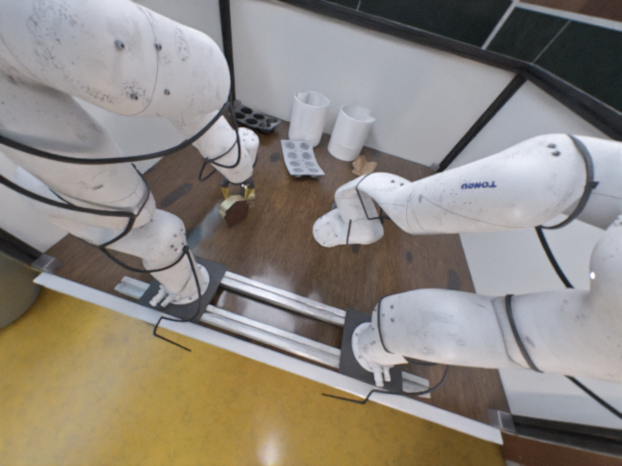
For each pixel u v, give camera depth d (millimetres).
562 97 713
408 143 1301
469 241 953
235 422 1101
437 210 255
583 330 180
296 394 1216
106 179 242
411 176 1265
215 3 987
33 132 186
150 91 184
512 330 232
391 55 1014
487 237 868
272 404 1170
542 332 212
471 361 248
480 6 1058
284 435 1105
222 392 1163
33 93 188
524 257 704
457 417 577
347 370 555
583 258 561
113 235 357
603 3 1384
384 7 1174
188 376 1178
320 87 1197
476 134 1134
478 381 640
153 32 171
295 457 1064
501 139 963
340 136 1144
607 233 169
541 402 550
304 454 1076
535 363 227
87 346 1177
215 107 282
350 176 1153
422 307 283
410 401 580
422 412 570
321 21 989
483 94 1033
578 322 183
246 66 1216
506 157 202
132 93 172
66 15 134
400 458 1132
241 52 1169
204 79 237
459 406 591
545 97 818
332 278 760
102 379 1108
